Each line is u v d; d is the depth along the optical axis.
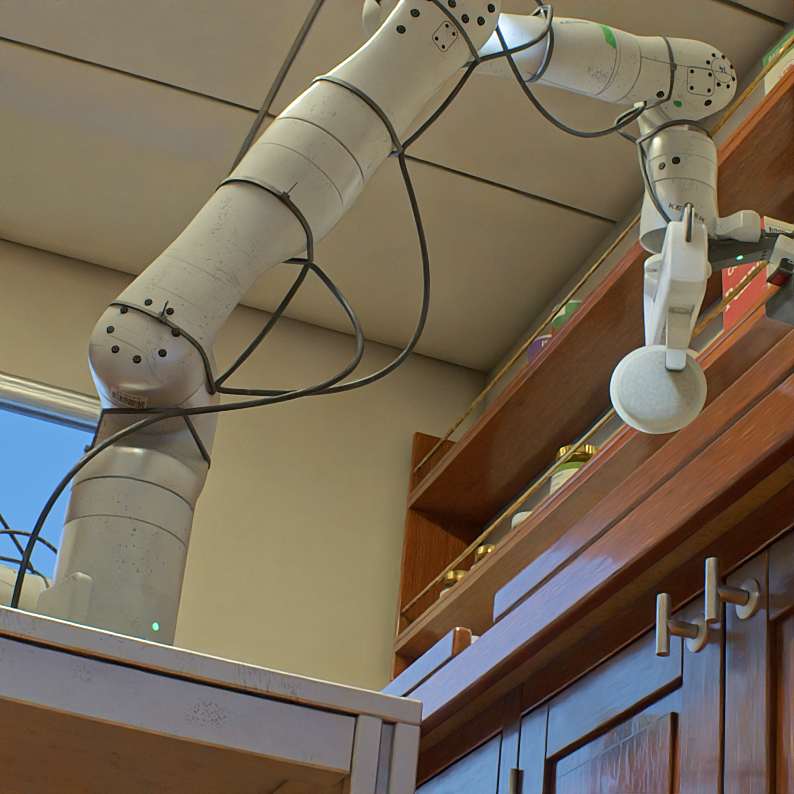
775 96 1.924
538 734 1.282
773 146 1.990
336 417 3.016
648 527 1.095
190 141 2.639
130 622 1.081
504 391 2.597
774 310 1.461
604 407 2.569
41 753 1.094
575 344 2.421
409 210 2.752
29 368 2.831
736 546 1.058
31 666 0.896
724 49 2.340
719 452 1.024
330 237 2.838
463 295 2.956
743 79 2.386
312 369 3.045
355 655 2.808
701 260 1.423
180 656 0.930
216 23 2.390
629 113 1.580
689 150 1.528
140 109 2.577
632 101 1.534
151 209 2.808
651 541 1.085
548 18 1.443
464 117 2.532
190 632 2.717
